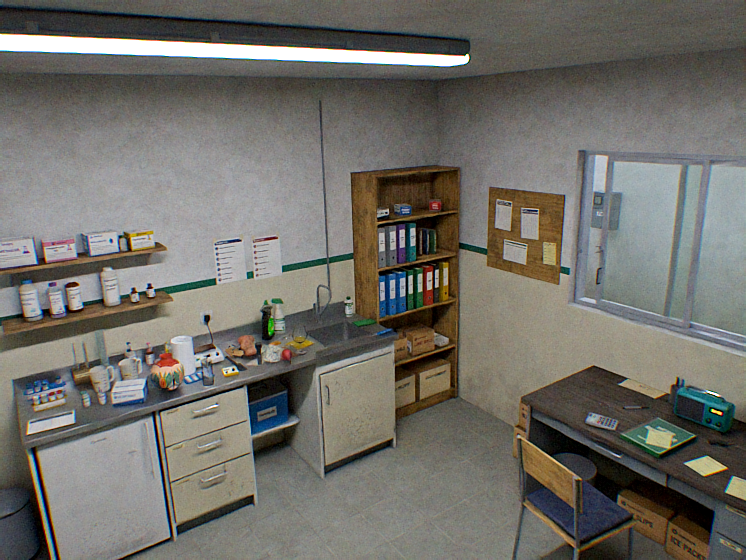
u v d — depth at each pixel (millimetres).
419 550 3068
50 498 2737
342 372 3596
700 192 2922
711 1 1479
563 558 2979
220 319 3686
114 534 2962
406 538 3159
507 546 3076
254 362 3393
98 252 3026
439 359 4690
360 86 3929
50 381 3154
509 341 4155
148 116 3181
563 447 3490
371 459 3908
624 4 1495
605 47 2463
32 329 3064
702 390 2818
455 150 4281
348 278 4207
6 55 2130
